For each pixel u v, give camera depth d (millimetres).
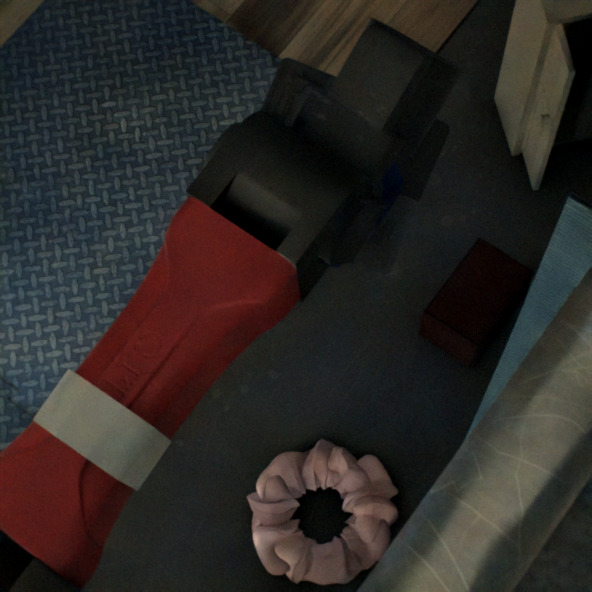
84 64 2144
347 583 1102
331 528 1118
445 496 299
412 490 1129
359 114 771
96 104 2119
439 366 1166
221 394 1160
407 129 789
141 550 1114
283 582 1103
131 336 703
